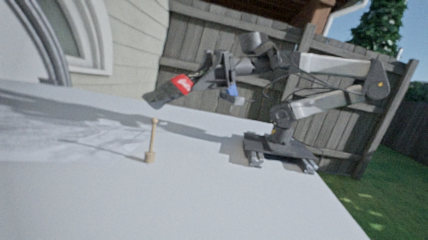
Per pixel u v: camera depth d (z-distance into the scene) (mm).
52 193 303
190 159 520
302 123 2646
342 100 653
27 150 400
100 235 249
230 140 743
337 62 614
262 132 974
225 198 393
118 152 461
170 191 373
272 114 642
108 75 1355
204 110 2375
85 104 754
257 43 581
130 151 481
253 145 634
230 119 1089
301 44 2223
